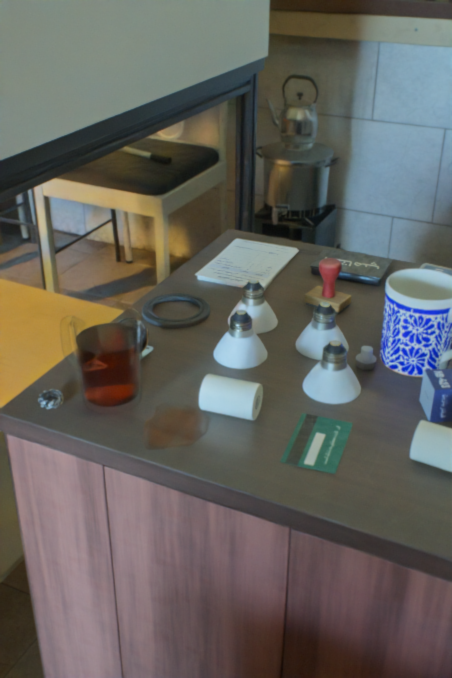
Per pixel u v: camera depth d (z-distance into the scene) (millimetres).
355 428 804
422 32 2139
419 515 693
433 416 809
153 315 1001
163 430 800
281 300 1053
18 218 3182
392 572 685
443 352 879
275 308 1033
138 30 1168
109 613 905
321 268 1005
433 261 2484
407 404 841
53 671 1020
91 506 831
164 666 904
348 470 746
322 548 710
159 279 2278
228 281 1087
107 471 794
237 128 1634
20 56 963
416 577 676
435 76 2235
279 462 756
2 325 1988
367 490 721
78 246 3004
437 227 2429
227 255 1164
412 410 832
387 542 670
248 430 801
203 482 737
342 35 2236
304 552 722
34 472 848
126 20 1136
